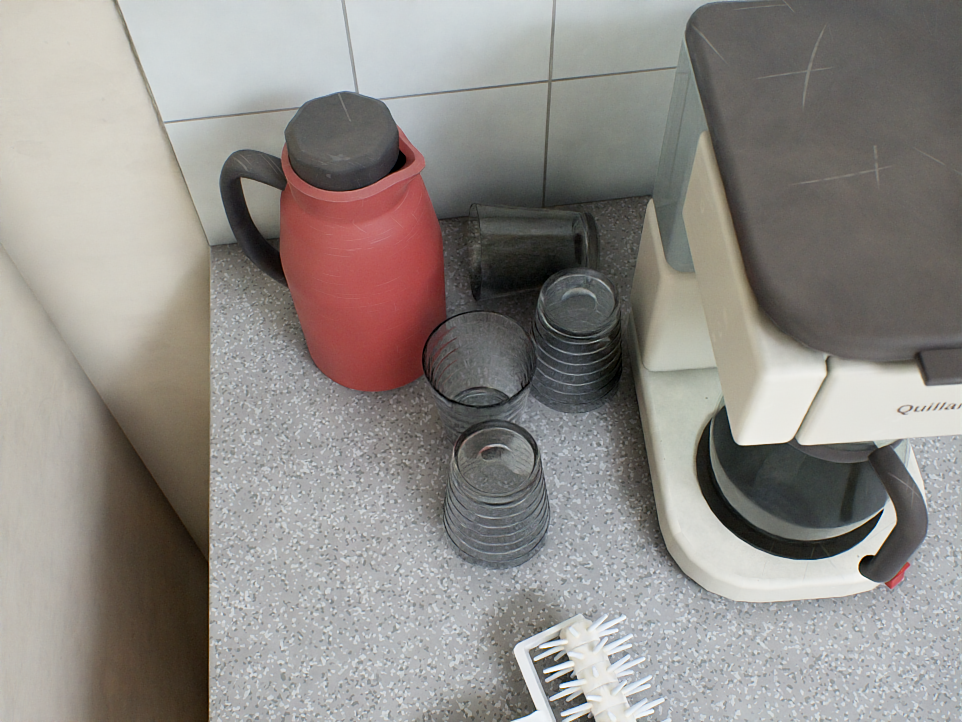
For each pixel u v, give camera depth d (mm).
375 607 731
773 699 693
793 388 485
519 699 695
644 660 708
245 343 853
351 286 706
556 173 891
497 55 772
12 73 732
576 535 758
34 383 913
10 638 797
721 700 693
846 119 527
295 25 723
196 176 834
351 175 643
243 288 884
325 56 750
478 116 822
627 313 865
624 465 789
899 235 486
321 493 779
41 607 865
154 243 905
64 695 891
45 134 784
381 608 730
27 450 878
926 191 500
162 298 971
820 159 513
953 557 746
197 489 1307
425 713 691
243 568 748
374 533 761
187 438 1196
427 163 859
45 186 829
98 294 953
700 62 554
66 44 718
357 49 749
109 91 758
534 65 785
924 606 727
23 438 872
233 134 801
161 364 1062
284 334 858
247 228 764
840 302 466
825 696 694
